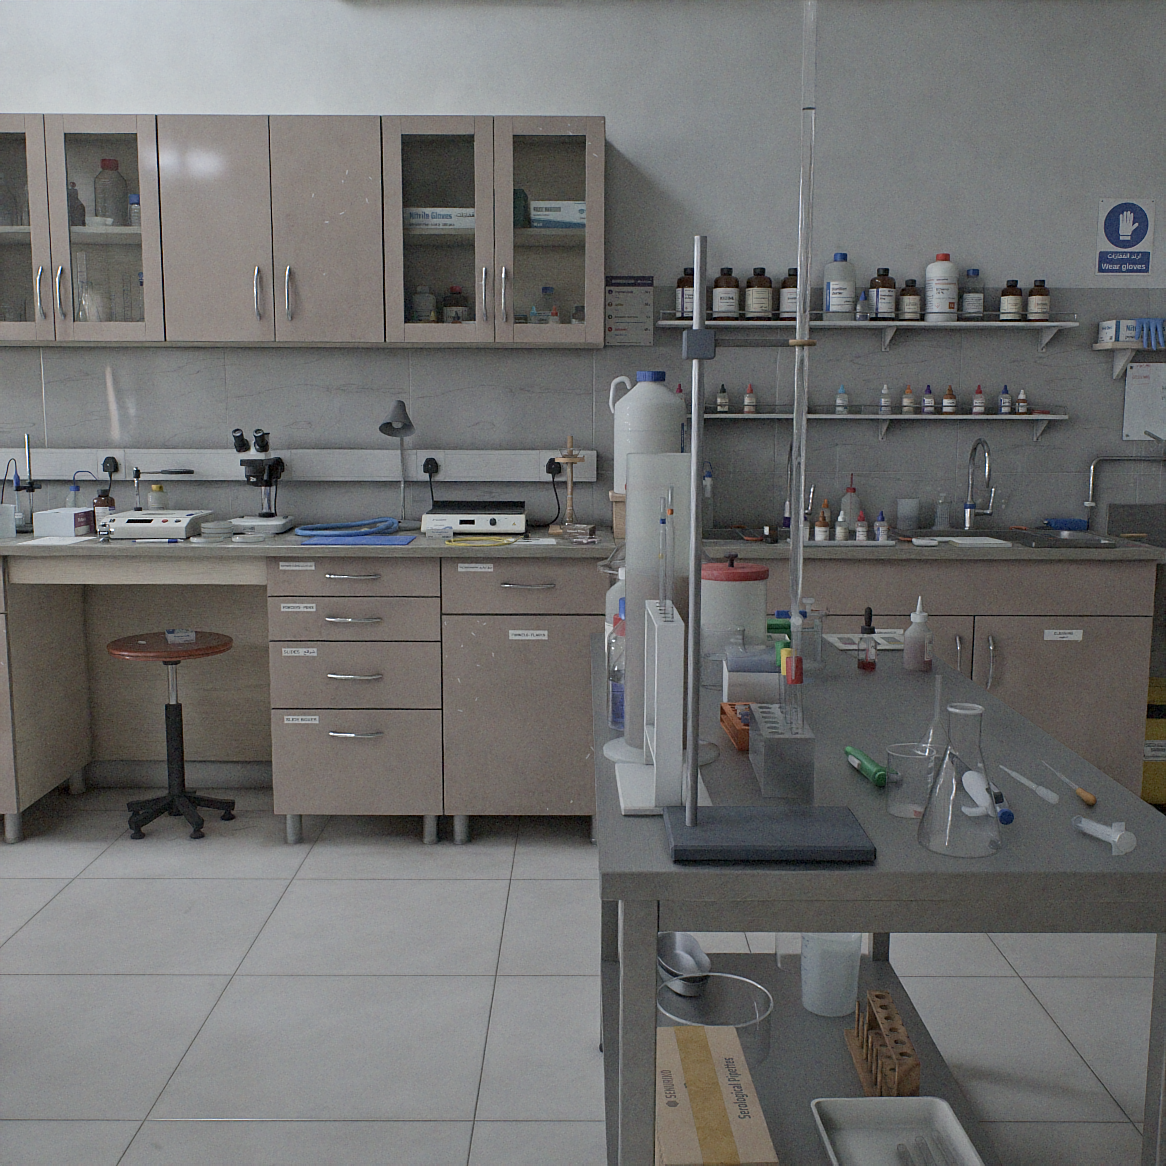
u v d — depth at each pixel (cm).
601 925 252.3
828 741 168.9
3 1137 226.1
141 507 399.4
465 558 363.5
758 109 404.4
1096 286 412.3
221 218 377.6
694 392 123.5
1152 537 423.1
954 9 400.4
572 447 405.0
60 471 415.0
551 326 382.2
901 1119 194.3
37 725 387.1
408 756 371.5
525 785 372.8
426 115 373.7
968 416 407.6
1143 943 310.3
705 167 406.8
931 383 416.5
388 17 400.3
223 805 399.3
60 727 404.2
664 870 121.5
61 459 414.4
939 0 400.0
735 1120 174.6
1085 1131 229.3
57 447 418.6
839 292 400.8
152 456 414.4
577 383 416.2
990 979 290.4
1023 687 369.1
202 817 402.8
